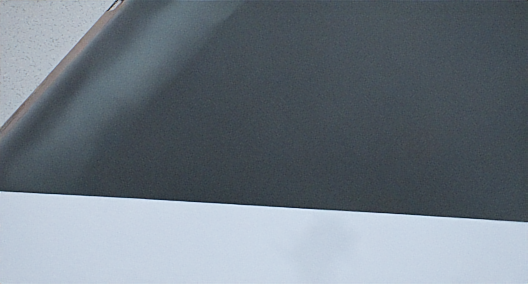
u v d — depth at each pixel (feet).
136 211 0.188
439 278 0.168
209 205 0.192
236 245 0.176
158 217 0.186
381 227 0.187
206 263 0.168
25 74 1.555
